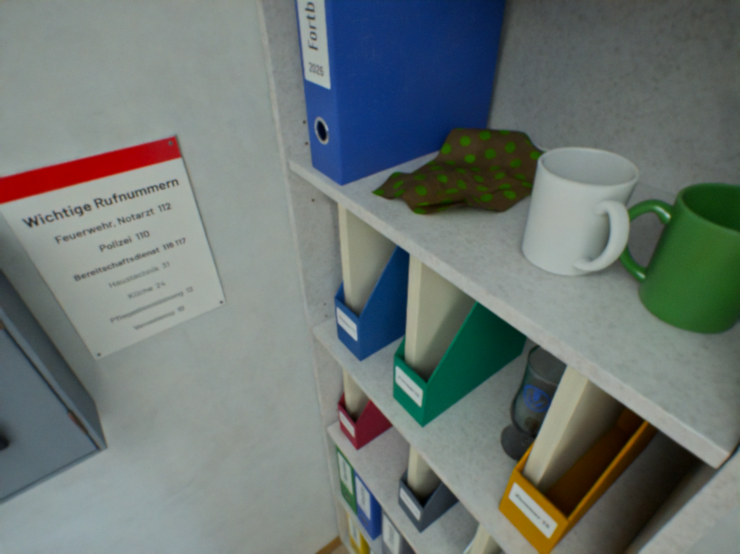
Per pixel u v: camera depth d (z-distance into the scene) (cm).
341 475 120.9
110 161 52.7
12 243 51.3
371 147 56.0
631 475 61.9
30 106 46.0
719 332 34.2
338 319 79.5
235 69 56.5
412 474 85.5
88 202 53.6
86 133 50.2
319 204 71.8
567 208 36.3
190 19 50.7
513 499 54.3
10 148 46.8
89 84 48.1
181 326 71.5
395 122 56.5
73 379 61.4
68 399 54.7
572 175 41.7
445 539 88.4
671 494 56.2
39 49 44.2
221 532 110.3
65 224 53.3
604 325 35.7
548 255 39.9
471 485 61.2
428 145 62.5
